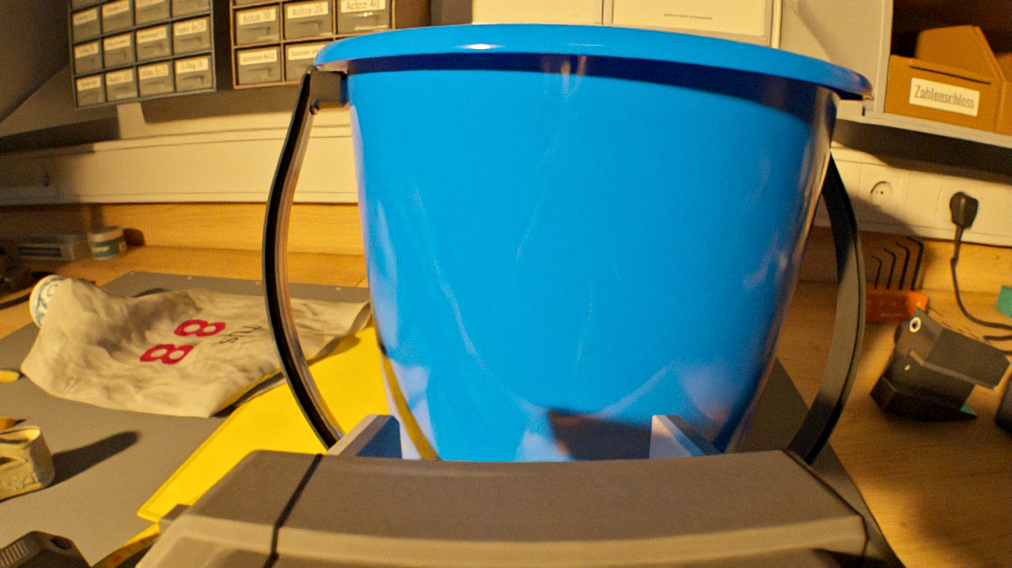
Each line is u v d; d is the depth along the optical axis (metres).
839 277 0.280
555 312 0.181
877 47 0.425
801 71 0.139
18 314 0.556
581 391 0.193
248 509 0.061
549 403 0.197
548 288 0.178
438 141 0.172
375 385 0.449
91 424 0.360
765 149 0.164
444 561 0.056
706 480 0.071
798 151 0.173
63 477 0.296
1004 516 0.274
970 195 0.615
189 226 0.836
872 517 0.298
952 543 0.263
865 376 0.476
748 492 0.067
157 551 0.057
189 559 0.056
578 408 0.196
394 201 0.197
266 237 0.213
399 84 0.174
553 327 0.183
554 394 0.195
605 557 0.056
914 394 0.390
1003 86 0.415
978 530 0.268
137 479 0.310
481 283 0.185
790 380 0.467
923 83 0.429
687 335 0.186
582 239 0.169
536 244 0.172
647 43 0.131
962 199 0.598
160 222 0.841
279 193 0.223
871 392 0.417
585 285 0.175
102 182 0.776
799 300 0.668
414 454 0.253
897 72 0.431
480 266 0.183
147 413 0.386
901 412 0.393
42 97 0.627
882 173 0.626
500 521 0.062
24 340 0.482
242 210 0.812
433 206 0.183
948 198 0.623
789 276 0.206
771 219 0.179
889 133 0.668
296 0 0.571
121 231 0.802
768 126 0.161
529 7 0.673
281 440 0.368
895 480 0.330
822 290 0.705
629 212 0.164
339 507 0.064
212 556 0.055
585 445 0.203
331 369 0.471
